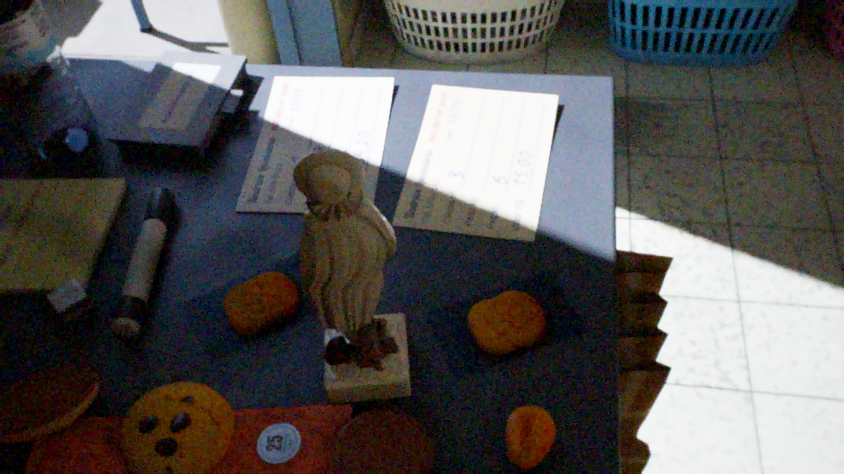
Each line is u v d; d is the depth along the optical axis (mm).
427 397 491
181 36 2296
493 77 684
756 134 1878
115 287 564
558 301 530
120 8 2407
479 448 467
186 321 540
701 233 1700
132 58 2243
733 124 1905
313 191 378
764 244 1669
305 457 466
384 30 2247
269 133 656
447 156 624
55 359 528
